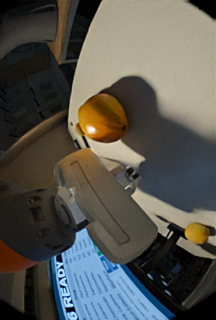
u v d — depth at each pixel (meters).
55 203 0.067
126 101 0.084
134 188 0.105
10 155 0.441
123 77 0.060
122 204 0.081
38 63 0.316
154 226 0.055
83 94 0.148
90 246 0.137
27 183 0.693
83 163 0.126
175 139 0.059
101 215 0.073
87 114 0.078
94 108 0.071
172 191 0.090
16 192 0.071
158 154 0.091
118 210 0.076
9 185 0.075
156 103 0.055
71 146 0.955
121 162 0.201
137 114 0.085
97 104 0.069
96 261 0.084
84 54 0.055
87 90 0.128
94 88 0.109
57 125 0.822
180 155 0.060
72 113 0.308
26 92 0.483
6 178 0.504
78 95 0.169
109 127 0.076
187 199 0.063
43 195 0.064
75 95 0.181
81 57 0.063
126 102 0.085
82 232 0.198
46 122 0.546
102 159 0.292
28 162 0.695
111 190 0.095
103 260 0.085
